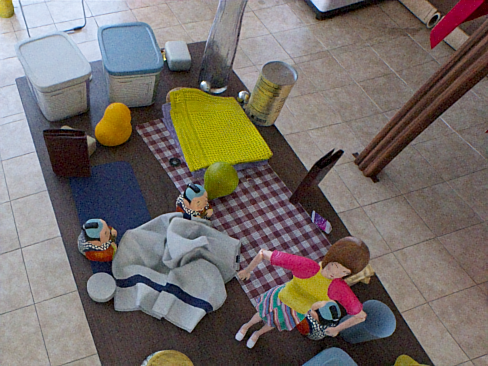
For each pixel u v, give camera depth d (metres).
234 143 0.671
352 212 1.592
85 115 0.734
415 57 2.039
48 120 0.729
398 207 1.610
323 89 1.932
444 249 1.521
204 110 0.704
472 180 1.677
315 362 0.432
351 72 1.993
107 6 2.229
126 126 0.665
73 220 0.629
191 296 0.570
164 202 0.646
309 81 1.957
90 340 1.346
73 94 0.674
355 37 2.120
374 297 0.579
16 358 1.317
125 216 0.629
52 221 1.545
